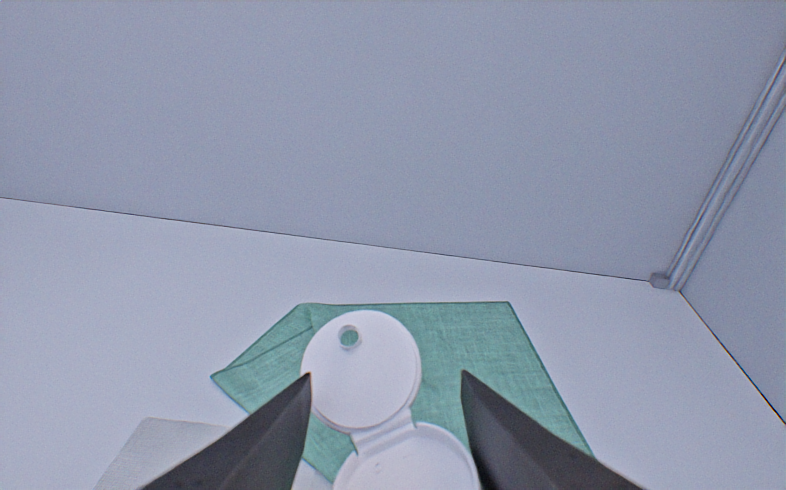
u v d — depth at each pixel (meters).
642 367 0.447
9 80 0.589
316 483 0.315
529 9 0.446
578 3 0.437
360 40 0.489
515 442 0.080
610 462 0.346
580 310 0.531
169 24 0.513
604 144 0.510
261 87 0.538
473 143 0.534
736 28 0.427
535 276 0.596
